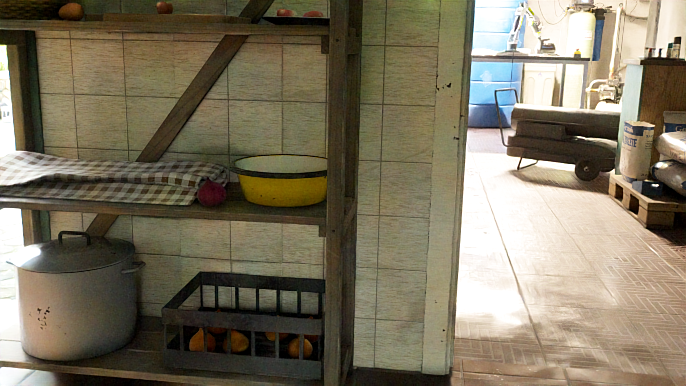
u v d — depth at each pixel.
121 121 1.895
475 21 7.542
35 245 1.814
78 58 1.871
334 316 1.559
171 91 1.857
